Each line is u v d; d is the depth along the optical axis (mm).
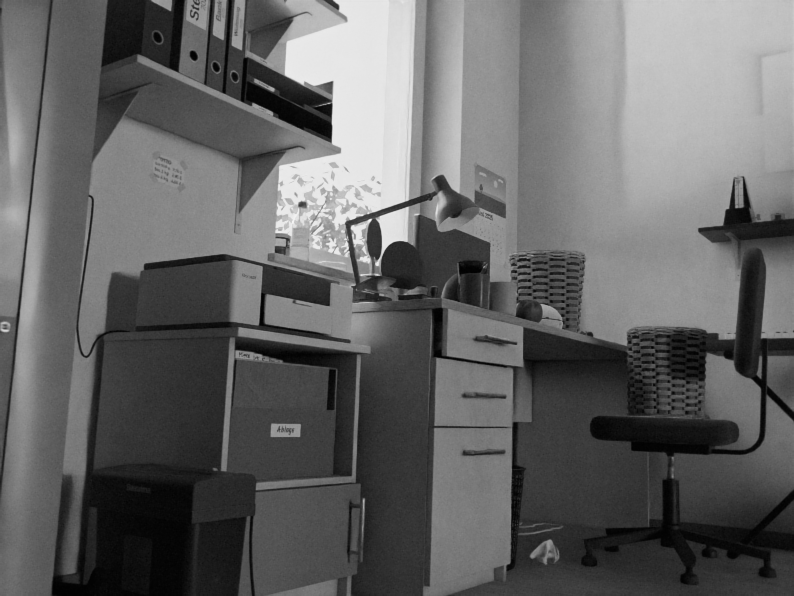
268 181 2452
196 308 1764
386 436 2006
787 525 3007
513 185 3844
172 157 2151
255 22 2351
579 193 3687
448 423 1984
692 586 2246
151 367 1799
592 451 3416
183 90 1856
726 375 3207
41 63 468
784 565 2640
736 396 3174
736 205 3139
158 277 1855
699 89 3433
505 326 2200
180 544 1413
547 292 2738
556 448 3511
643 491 3269
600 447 3398
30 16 465
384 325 2059
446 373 1990
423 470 1930
